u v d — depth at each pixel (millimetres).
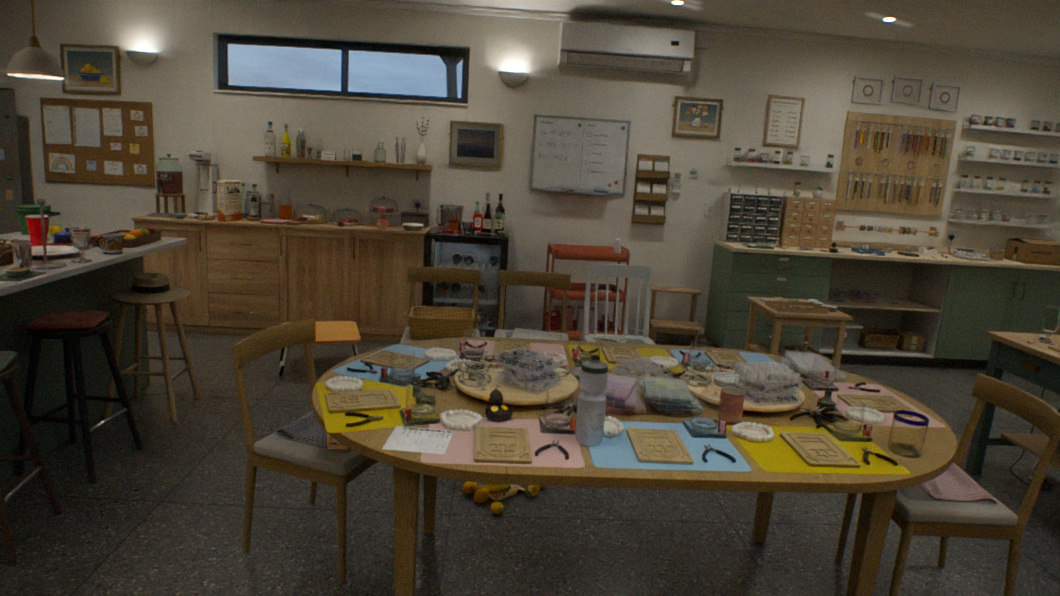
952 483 2276
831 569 2530
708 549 2629
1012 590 2144
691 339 5426
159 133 5220
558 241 5533
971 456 3442
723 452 1720
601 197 5475
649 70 5187
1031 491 2083
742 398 1918
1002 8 4034
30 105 5130
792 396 2058
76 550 2342
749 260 5120
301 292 5082
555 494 3002
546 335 3902
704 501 3014
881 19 4592
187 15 5052
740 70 5314
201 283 5027
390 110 5264
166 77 5137
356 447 1679
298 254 5023
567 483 1571
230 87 5283
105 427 3366
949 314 5281
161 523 2558
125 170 5253
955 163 5540
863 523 1898
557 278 4050
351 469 2225
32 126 5163
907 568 2556
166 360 3447
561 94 5295
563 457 1660
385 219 5247
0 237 3344
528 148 5370
